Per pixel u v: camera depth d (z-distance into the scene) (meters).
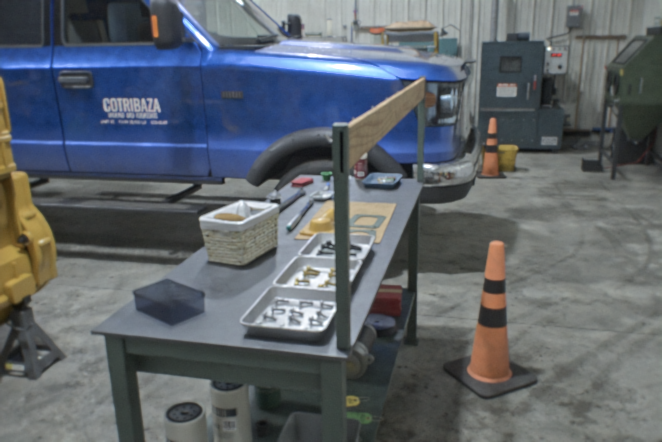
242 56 3.870
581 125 8.925
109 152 4.272
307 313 1.538
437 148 3.778
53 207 4.333
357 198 2.668
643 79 6.402
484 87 8.253
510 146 7.458
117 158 4.278
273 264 1.894
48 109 4.290
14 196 2.921
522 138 8.354
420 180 2.952
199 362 1.539
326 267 1.842
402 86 3.663
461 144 4.266
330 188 2.859
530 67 8.046
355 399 2.181
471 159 3.926
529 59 8.022
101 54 4.094
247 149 4.005
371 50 4.165
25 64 4.225
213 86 3.944
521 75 8.100
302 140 3.821
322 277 1.771
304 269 1.836
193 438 1.651
